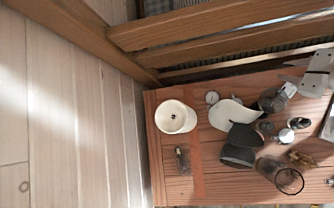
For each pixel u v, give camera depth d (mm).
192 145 746
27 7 327
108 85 643
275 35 581
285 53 782
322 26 556
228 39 578
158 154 777
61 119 429
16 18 356
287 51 781
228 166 694
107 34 484
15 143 325
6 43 332
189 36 530
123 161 674
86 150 496
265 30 553
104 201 541
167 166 764
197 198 727
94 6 621
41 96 386
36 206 347
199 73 892
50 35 429
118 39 505
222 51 660
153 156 781
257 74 709
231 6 417
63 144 425
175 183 751
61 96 437
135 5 1009
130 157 730
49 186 378
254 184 682
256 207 1123
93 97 554
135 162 767
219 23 480
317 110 653
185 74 883
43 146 376
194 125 716
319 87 500
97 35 451
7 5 343
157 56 643
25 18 380
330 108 636
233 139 592
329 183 628
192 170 738
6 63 328
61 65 450
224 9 425
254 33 560
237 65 833
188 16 437
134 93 847
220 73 929
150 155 785
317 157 642
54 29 397
